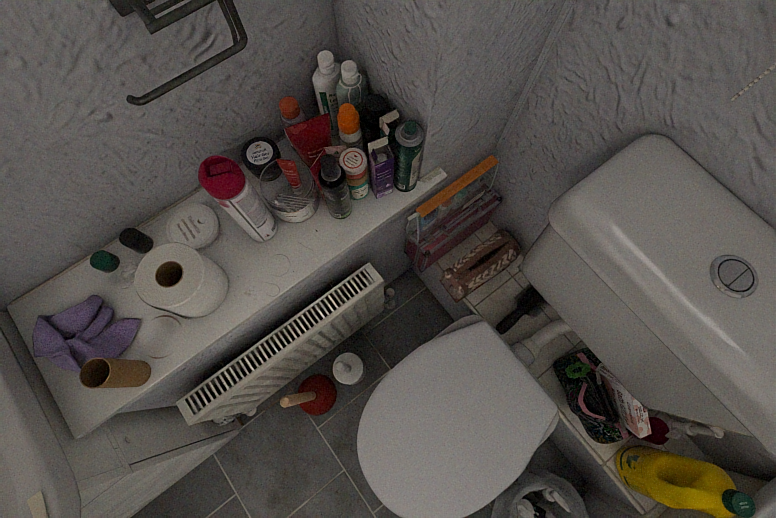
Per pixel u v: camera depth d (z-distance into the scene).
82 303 0.658
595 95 0.637
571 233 0.569
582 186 0.556
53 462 0.575
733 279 0.511
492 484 0.881
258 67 0.631
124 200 0.675
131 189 0.666
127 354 0.678
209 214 0.742
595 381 0.933
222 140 0.705
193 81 0.580
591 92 0.640
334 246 0.734
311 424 1.302
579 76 0.641
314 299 0.978
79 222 0.654
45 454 0.572
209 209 0.744
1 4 0.393
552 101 0.717
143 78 0.532
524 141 0.847
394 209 0.755
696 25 0.475
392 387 0.937
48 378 0.668
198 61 0.560
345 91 0.650
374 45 0.596
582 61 0.621
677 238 0.531
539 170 0.864
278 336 0.899
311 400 1.225
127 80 0.520
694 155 0.567
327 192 0.642
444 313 1.406
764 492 0.787
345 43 0.674
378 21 0.546
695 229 0.535
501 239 1.052
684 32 0.488
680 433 0.938
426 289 1.430
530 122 0.797
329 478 1.258
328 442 1.287
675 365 0.582
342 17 0.626
